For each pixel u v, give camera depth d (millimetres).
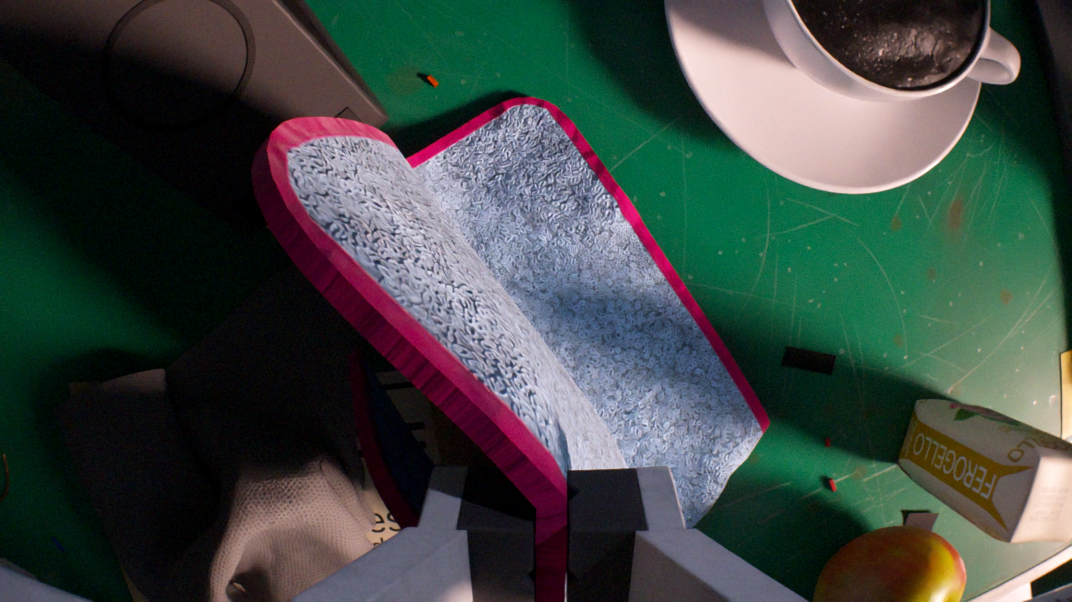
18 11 154
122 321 291
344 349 280
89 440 278
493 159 279
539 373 104
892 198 282
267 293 279
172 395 288
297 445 258
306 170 93
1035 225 279
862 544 252
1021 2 281
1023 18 280
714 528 282
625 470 92
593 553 79
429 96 288
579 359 280
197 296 290
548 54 287
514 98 283
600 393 278
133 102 201
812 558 280
